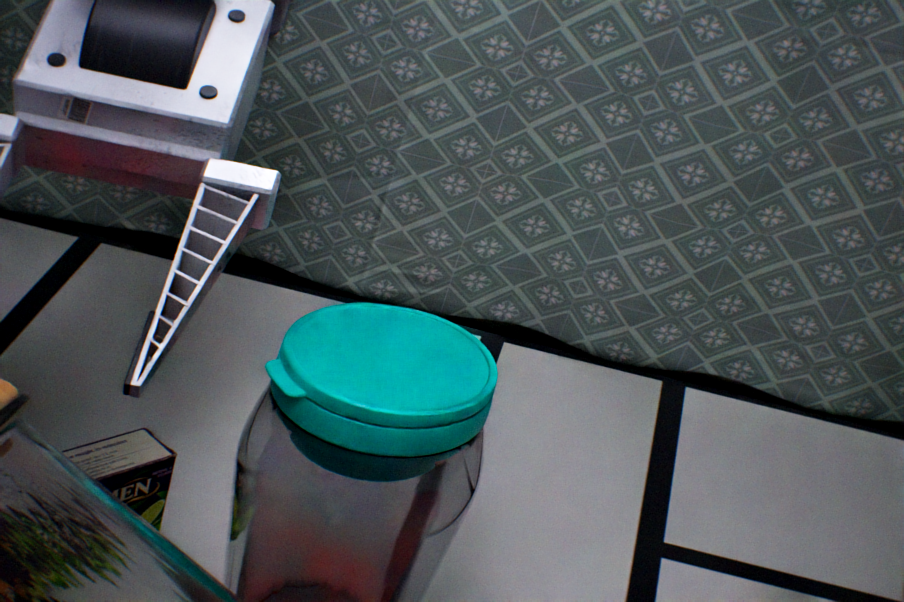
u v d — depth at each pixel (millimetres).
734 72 907
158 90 547
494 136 964
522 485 902
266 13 577
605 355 1035
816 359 1014
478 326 1189
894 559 911
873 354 1003
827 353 1009
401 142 975
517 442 938
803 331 1008
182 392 915
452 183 986
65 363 917
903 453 1010
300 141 1000
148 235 1183
